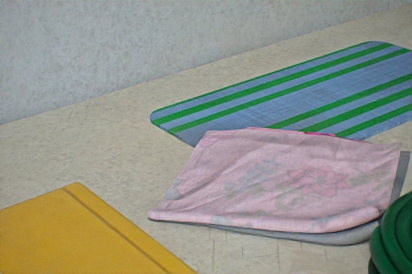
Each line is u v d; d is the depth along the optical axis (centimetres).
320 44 97.7
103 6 84.9
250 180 65.9
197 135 75.2
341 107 79.7
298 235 58.6
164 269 55.8
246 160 68.4
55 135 77.3
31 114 84.2
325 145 70.5
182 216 60.8
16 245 59.3
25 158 73.1
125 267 56.2
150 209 64.1
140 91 86.4
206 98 83.1
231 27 96.6
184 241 59.8
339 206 61.7
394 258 50.5
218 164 68.6
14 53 80.6
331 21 106.7
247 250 58.4
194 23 93.0
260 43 100.3
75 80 86.0
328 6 105.4
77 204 64.3
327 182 65.2
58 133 77.7
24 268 56.6
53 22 82.0
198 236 60.3
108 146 74.7
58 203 64.6
